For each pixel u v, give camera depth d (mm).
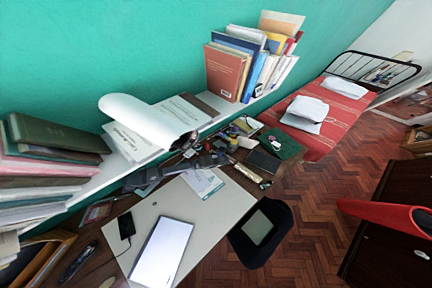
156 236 556
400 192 1177
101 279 489
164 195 672
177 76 374
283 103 1420
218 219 611
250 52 293
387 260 861
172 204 647
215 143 868
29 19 162
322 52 1142
